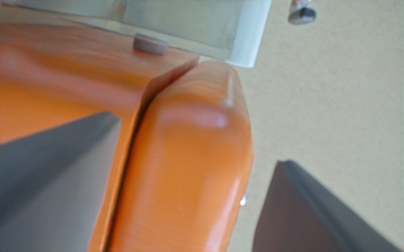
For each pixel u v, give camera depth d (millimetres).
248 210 779
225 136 212
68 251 50
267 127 757
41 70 214
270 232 62
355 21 725
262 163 766
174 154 206
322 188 56
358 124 750
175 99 221
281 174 64
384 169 760
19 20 369
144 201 212
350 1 720
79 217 52
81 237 56
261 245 64
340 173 764
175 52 514
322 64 738
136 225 214
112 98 211
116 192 216
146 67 277
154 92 256
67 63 221
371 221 774
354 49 732
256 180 771
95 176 55
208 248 216
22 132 207
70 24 498
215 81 307
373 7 720
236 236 787
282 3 726
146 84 222
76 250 55
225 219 215
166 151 207
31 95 208
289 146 760
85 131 53
